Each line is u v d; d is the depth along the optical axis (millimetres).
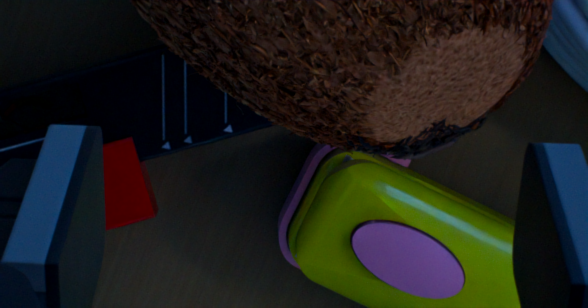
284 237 372
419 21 269
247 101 302
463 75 284
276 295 394
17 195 180
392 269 343
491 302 346
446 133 300
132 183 362
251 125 363
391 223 344
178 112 363
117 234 391
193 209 390
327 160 363
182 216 390
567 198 176
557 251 169
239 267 393
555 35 349
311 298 394
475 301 346
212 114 363
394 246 342
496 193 391
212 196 390
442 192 367
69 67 384
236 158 388
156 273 392
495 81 291
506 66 288
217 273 393
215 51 292
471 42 276
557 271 168
